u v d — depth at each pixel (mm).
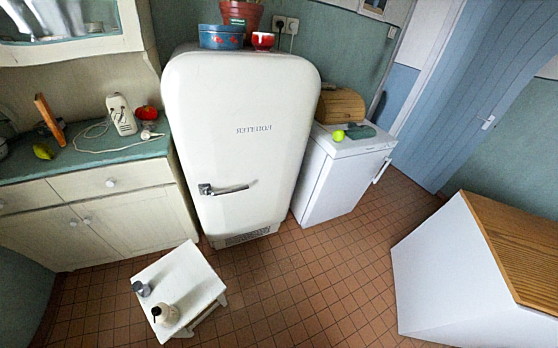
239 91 509
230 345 845
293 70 539
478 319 548
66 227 695
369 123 1221
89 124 776
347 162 1001
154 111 828
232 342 857
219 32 483
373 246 1400
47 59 417
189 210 1022
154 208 850
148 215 864
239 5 563
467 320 578
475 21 1185
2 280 580
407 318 917
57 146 622
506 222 700
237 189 724
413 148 2053
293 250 1317
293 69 538
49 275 811
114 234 852
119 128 693
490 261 579
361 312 1026
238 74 479
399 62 2123
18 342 587
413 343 883
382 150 1080
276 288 1103
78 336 707
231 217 911
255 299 1040
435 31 1638
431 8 1591
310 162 1135
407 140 2094
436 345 863
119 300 906
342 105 1097
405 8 1086
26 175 483
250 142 643
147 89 851
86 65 663
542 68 984
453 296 690
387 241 1446
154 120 857
